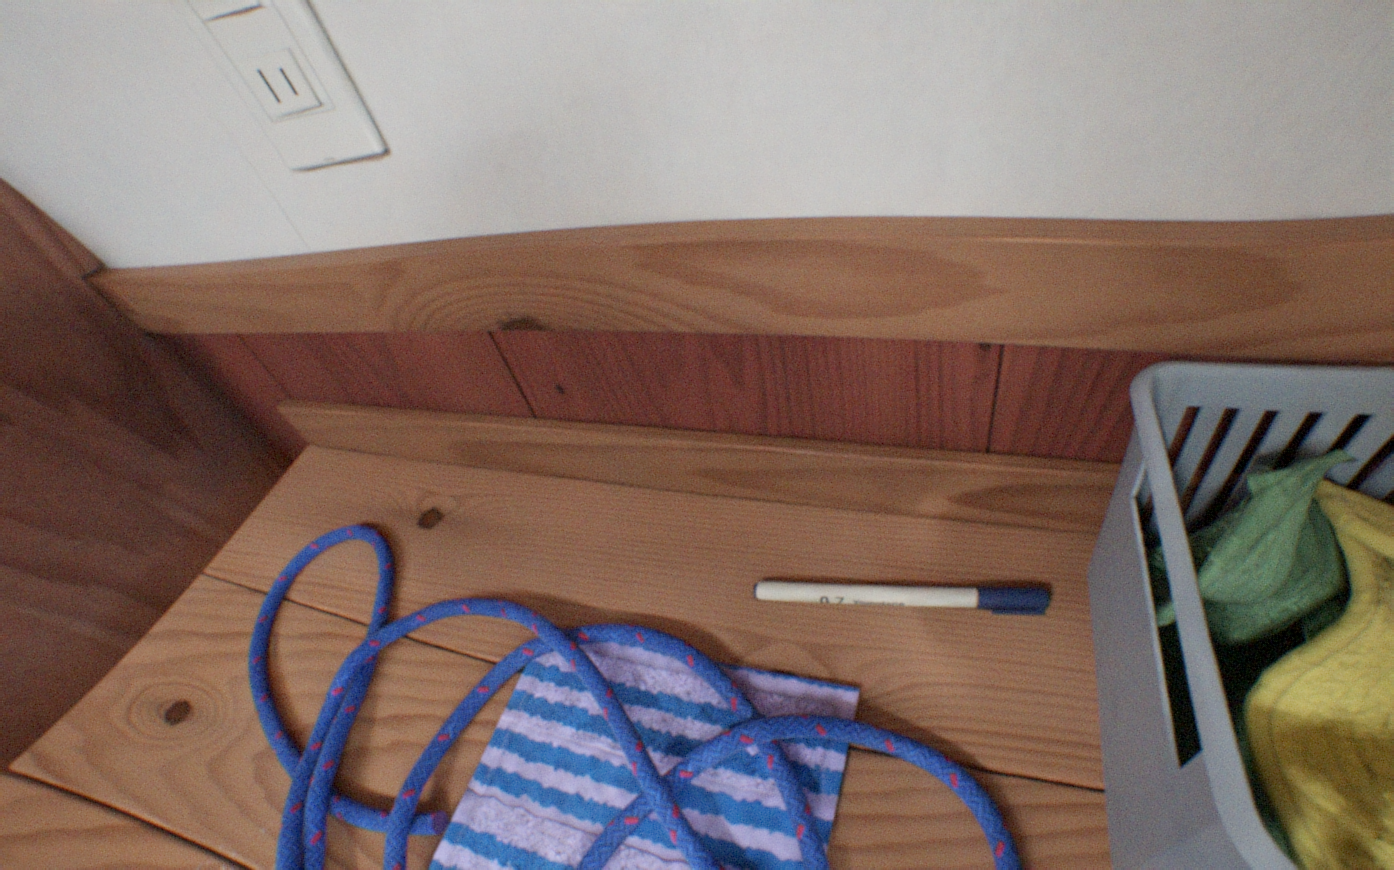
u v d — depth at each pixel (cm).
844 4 18.9
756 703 28.7
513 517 40.3
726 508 37.5
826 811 24.9
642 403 35.7
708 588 34.0
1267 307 20.2
